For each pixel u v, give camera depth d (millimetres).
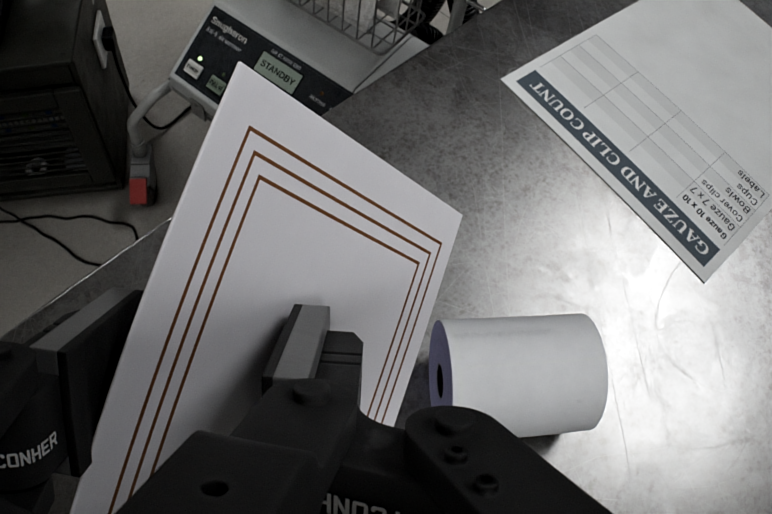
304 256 128
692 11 574
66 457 90
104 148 1212
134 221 1332
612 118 483
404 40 1125
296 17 1127
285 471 55
